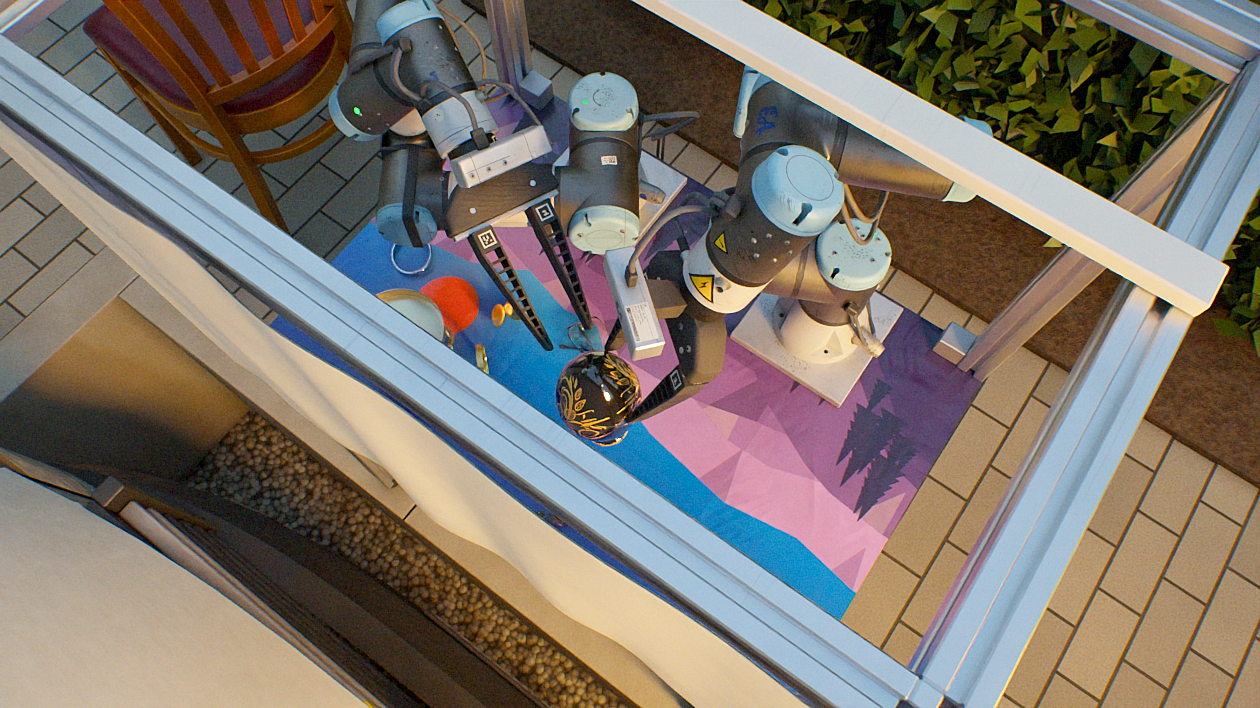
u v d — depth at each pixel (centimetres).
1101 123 171.8
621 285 69.4
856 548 111.2
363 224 208.3
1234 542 183.3
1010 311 104.5
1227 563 181.6
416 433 56.8
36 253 203.6
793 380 119.8
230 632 108.9
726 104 221.5
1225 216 57.9
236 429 271.1
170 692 96.8
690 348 72.6
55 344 195.0
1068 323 199.9
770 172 58.5
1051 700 170.7
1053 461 51.2
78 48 226.6
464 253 126.3
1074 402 52.6
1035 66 162.6
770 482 114.3
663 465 114.8
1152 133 157.2
